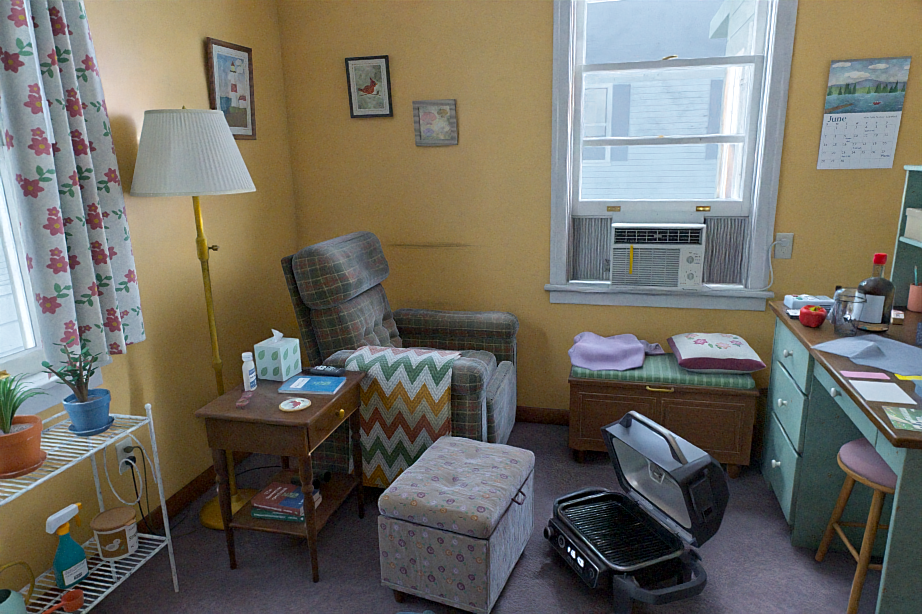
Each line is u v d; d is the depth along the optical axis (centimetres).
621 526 212.3
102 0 204.9
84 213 191.8
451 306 320.7
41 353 194.8
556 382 316.8
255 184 292.9
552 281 302.4
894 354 187.8
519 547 205.6
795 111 260.8
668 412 262.4
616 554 196.0
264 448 197.3
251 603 198.3
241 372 288.2
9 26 166.6
